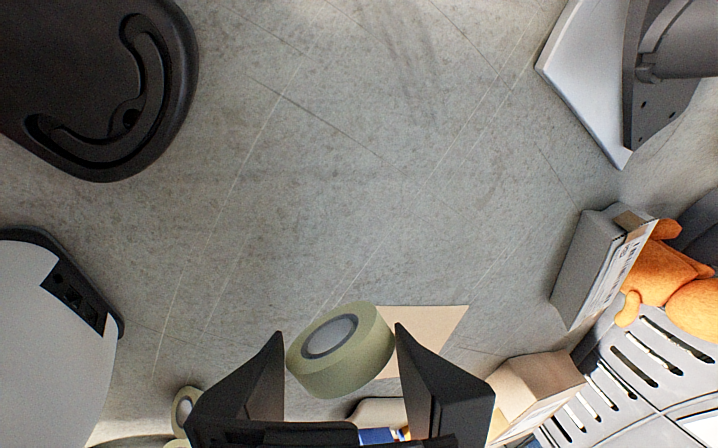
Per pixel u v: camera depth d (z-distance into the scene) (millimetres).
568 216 304
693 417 404
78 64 108
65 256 163
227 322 238
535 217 284
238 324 243
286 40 155
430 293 289
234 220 199
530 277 334
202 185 181
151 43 115
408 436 393
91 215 163
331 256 235
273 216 206
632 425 446
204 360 253
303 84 171
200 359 252
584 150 263
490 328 361
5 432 114
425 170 221
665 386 427
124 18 106
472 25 177
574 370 476
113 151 133
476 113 210
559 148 251
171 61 123
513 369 415
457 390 109
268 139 180
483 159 231
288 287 238
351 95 181
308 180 201
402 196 227
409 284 274
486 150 228
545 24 187
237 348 256
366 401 350
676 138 311
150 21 110
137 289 200
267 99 169
